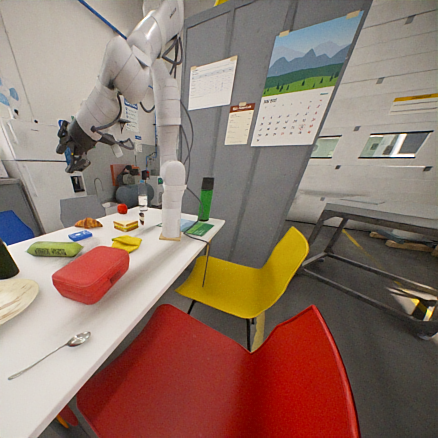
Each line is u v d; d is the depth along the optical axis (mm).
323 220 1445
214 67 1005
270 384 408
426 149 2299
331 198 3006
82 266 453
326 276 1771
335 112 2571
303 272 1679
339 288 1459
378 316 1308
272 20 824
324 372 271
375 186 2678
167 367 560
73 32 2307
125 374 532
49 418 245
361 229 2973
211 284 946
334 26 740
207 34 964
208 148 1213
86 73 2580
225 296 858
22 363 301
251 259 1400
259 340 1116
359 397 848
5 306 411
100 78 362
